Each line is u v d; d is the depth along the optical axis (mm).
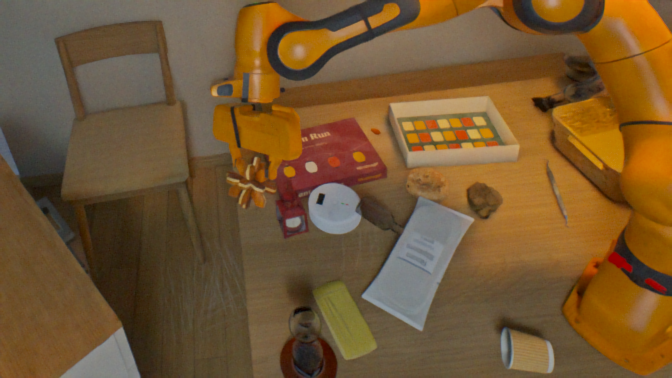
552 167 1308
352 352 995
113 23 2081
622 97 874
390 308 1053
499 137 1400
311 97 2085
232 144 1100
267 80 1029
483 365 967
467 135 1420
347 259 1175
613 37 862
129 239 2151
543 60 2089
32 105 2254
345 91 2089
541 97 1465
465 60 2196
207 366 1707
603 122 1369
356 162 1358
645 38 844
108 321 1049
